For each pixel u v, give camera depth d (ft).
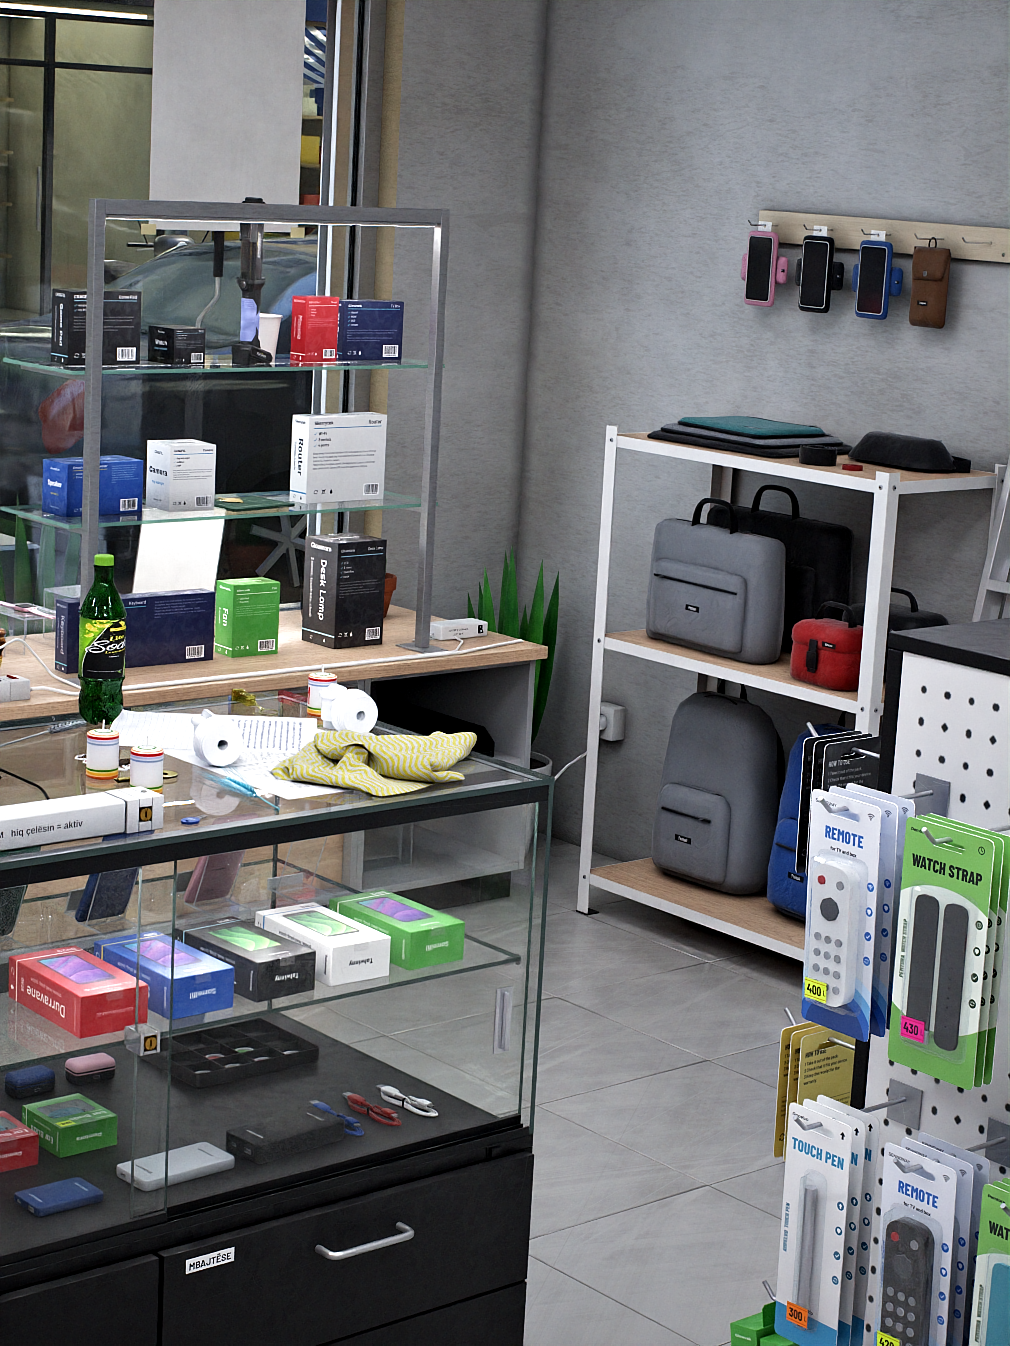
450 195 21.108
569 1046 17.145
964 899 5.941
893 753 6.476
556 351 21.691
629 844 21.559
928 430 18.766
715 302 20.256
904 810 6.210
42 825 9.690
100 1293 10.049
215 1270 10.400
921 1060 6.087
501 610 21.668
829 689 18.161
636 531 21.158
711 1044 17.327
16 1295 9.815
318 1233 10.720
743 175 19.911
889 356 18.979
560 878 21.048
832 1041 6.951
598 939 19.484
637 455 21.070
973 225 18.294
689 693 20.864
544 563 22.044
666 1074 16.727
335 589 19.210
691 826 19.597
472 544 21.950
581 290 21.394
